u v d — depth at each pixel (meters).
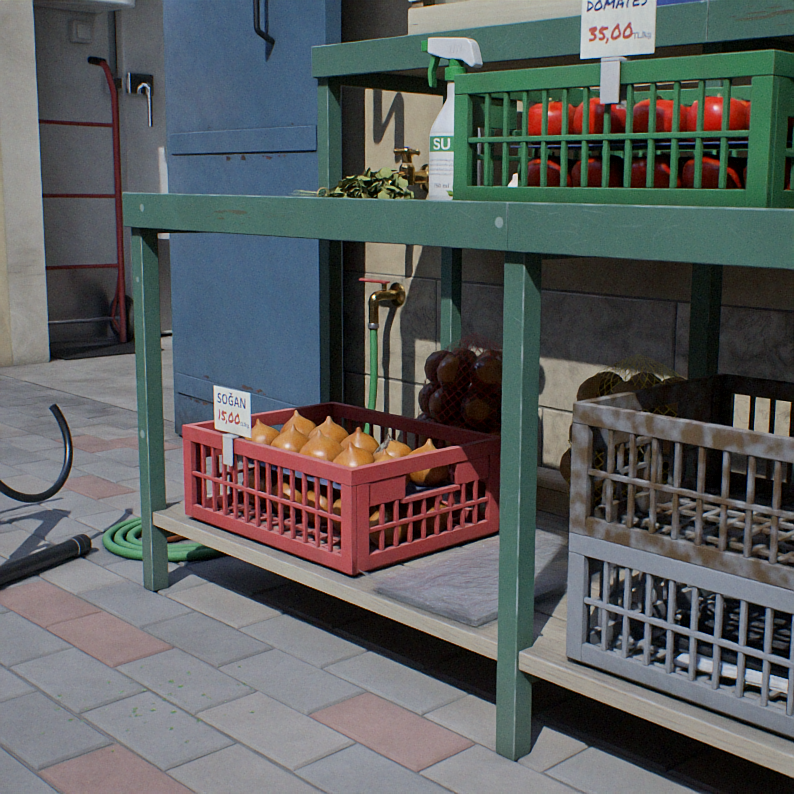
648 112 1.215
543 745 1.359
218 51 2.647
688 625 1.266
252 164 2.582
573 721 1.422
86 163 4.697
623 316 2.077
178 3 2.766
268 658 1.597
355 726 1.399
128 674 1.542
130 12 4.673
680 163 1.227
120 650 1.616
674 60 1.086
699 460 1.123
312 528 1.757
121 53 4.682
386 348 2.534
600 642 1.298
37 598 1.813
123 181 4.780
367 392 2.595
